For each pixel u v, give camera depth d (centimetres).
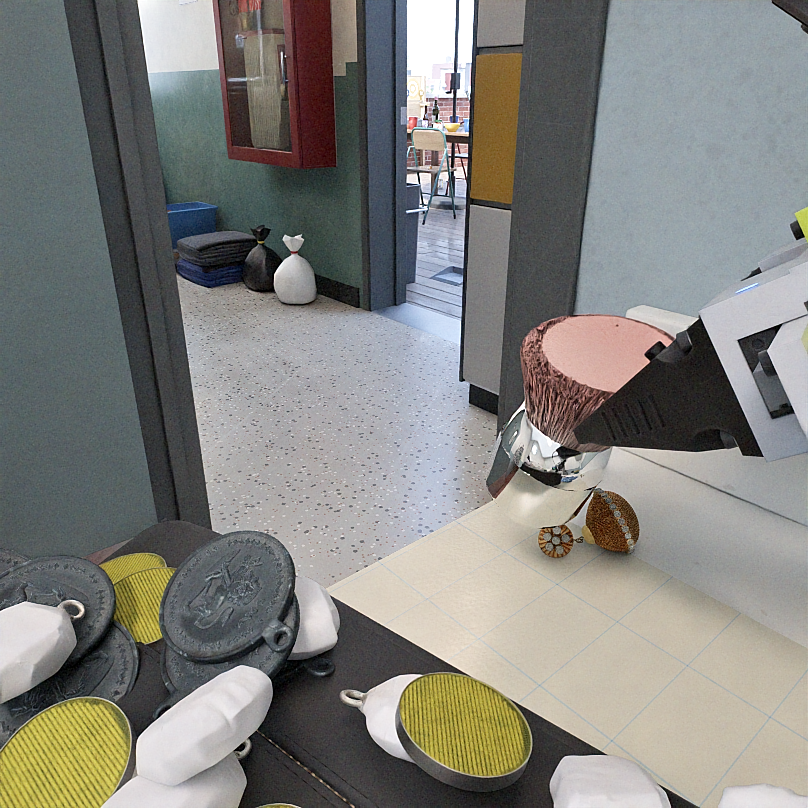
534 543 33.4
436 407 250.5
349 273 365.6
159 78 476.4
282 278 365.3
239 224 445.3
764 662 26.4
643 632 27.9
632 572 31.4
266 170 401.4
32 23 95.3
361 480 203.1
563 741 14.2
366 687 15.0
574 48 38.7
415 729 12.2
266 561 15.7
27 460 114.3
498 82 197.9
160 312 125.4
